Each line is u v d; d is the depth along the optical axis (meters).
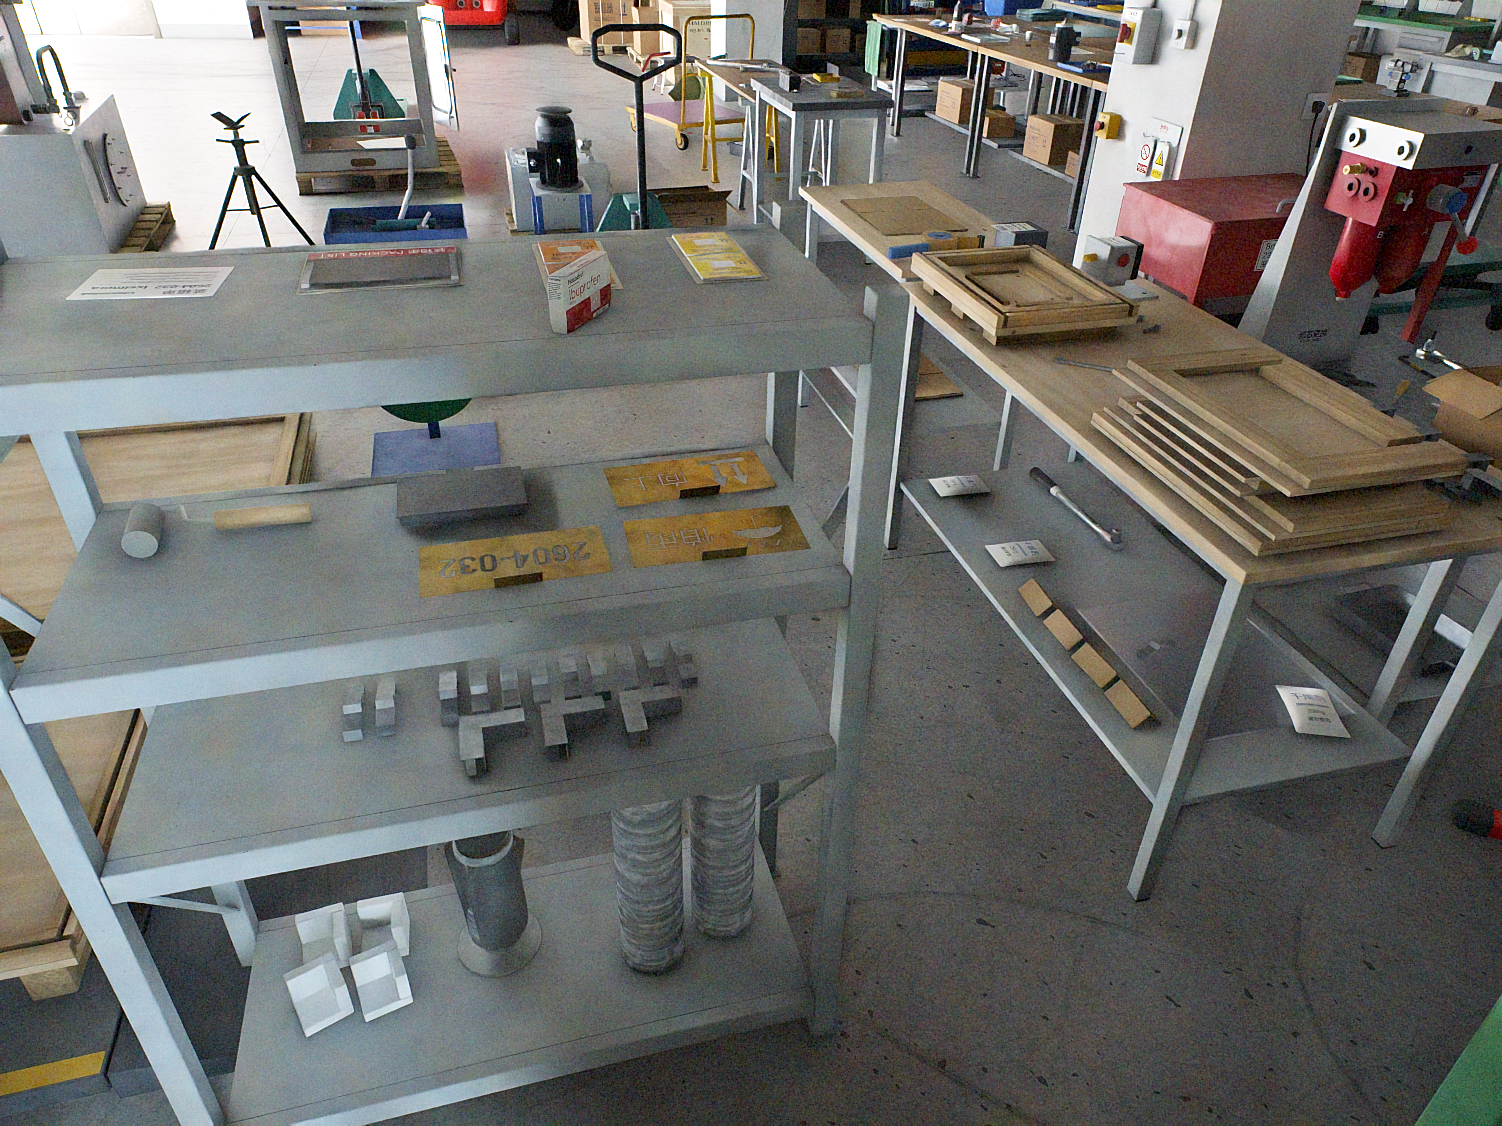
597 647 1.691
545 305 1.180
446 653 1.243
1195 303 3.460
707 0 11.079
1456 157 2.271
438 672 1.630
